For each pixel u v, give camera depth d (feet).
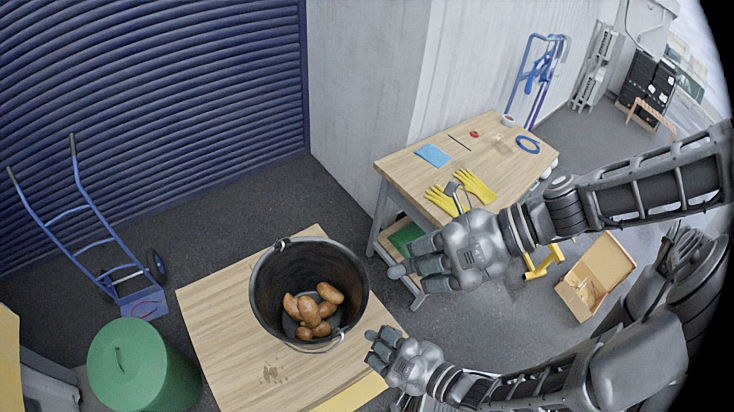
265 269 2.450
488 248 1.190
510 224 1.184
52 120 4.491
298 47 6.951
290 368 2.430
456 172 4.411
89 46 4.236
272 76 7.103
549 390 0.705
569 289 4.874
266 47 6.515
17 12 2.814
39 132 4.405
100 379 2.680
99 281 4.737
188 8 4.974
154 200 7.279
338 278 2.725
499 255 1.217
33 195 4.956
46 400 2.469
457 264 1.267
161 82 5.618
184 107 6.290
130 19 4.449
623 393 0.349
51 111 4.389
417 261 1.579
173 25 5.021
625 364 0.393
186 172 7.381
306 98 7.998
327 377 2.361
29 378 2.345
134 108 5.607
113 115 5.367
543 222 1.086
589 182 0.863
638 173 0.605
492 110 6.092
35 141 4.428
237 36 5.976
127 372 2.831
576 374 0.580
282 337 1.913
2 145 3.863
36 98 4.015
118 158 5.993
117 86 5.071
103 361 2.871
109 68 4.745
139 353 3.073
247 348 2.572
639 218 0.645
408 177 4.374
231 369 2.395
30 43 3.352
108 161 5.873
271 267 2.528
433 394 1.411
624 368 0.390
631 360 0.377
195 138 6.942
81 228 6.296
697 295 0.204
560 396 0.592
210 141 7.244
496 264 1.250
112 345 3.082
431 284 1.475
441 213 3.816
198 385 4.119
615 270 4.302
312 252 2.667
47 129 4.504
